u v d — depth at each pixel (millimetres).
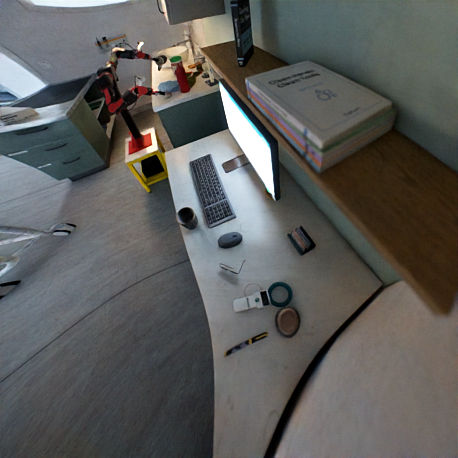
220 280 627
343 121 318
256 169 892
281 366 451
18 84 2820
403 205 255
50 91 1864
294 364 452
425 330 248
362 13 363
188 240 752
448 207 240
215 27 1372
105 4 1999
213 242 751
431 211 240
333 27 449
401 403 215
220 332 500
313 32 518
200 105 1561
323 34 488
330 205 768
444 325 231
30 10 1776
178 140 1614
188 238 759
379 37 353
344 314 523
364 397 261
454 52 241
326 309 539
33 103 1619
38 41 1867
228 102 927
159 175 1766
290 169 1019
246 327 509
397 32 315
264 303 548
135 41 2402
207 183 971
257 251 723
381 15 328
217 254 710
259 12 734
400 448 199
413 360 232
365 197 274
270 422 411
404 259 196
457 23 224
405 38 306
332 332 492
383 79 382
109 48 2186
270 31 715
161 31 2535
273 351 469
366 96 377
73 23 1913
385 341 297
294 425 385
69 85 1987
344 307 539
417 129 346
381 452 212
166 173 1793
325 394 344
